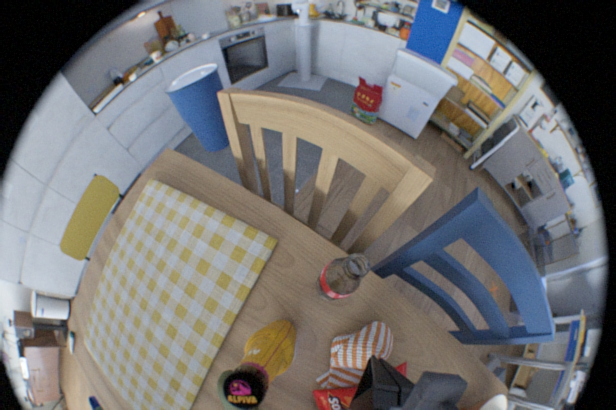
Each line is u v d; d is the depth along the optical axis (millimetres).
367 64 1121
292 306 322
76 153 454
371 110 1190
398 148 193
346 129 215
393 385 135
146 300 315
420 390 84
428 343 301
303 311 320
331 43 1024
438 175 1247
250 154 409
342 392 250
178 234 339
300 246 342
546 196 574
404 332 308
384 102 1160
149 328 303
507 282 192
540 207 725
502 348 923
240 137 339
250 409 87
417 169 186
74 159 464
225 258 323
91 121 416
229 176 1242
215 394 288
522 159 643
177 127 1153
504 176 981
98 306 308
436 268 306
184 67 707
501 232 147
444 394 74
